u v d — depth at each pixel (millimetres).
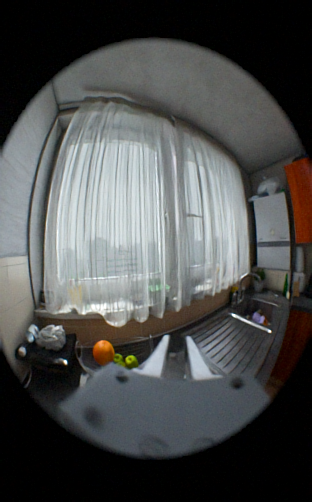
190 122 678
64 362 235
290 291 562
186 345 103
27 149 225
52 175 488
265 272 873
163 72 302
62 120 405
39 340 245
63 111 368
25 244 336
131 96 461
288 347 330
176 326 659
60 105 317
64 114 377
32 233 383
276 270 736
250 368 242
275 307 524
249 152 794
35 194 376
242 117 459
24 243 328
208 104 475
